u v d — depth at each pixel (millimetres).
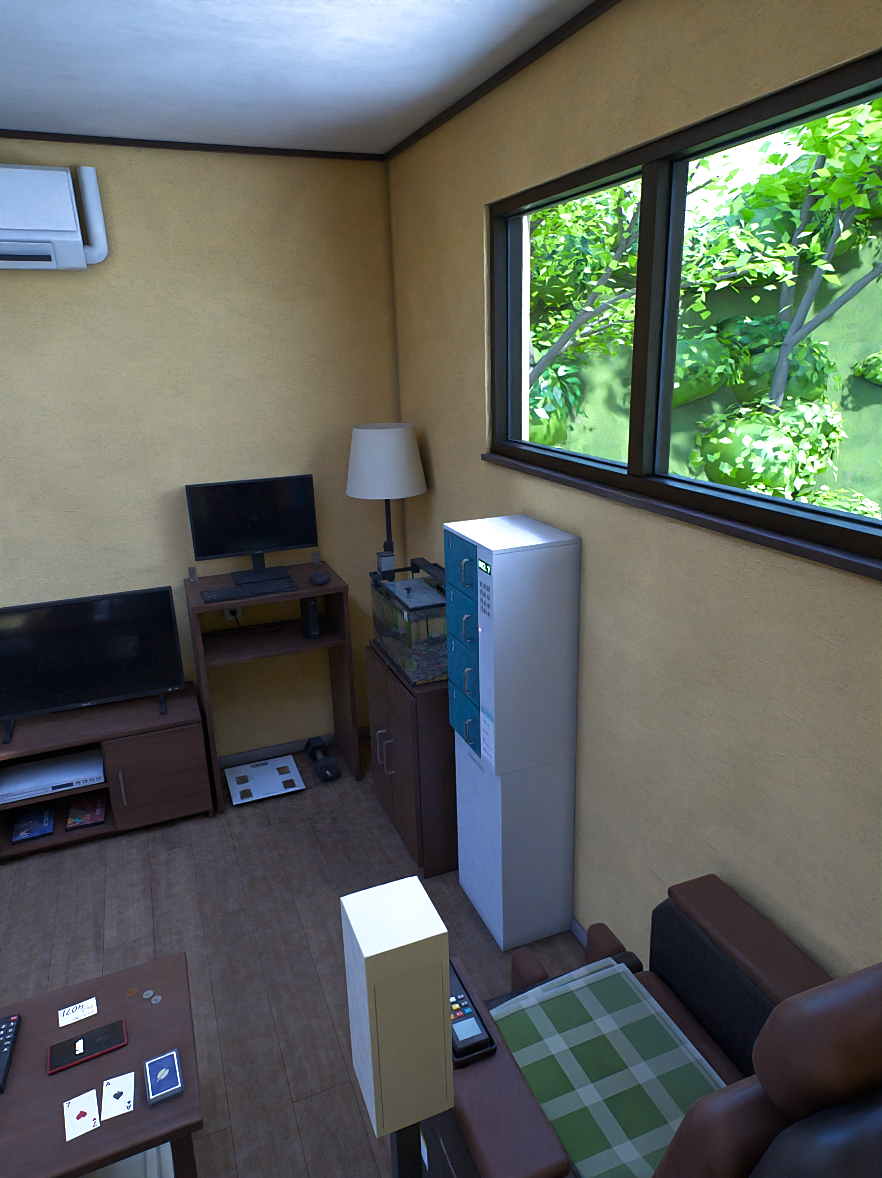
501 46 1996
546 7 1774
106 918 2665
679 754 1870
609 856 2253
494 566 2071
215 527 3142
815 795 1493
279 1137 1926
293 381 3223
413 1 1718
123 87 2238
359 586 3577
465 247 2574
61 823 3082
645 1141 1408
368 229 3171
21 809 3186
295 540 3277
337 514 3446
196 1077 1631
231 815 3206
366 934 1084
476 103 2368
